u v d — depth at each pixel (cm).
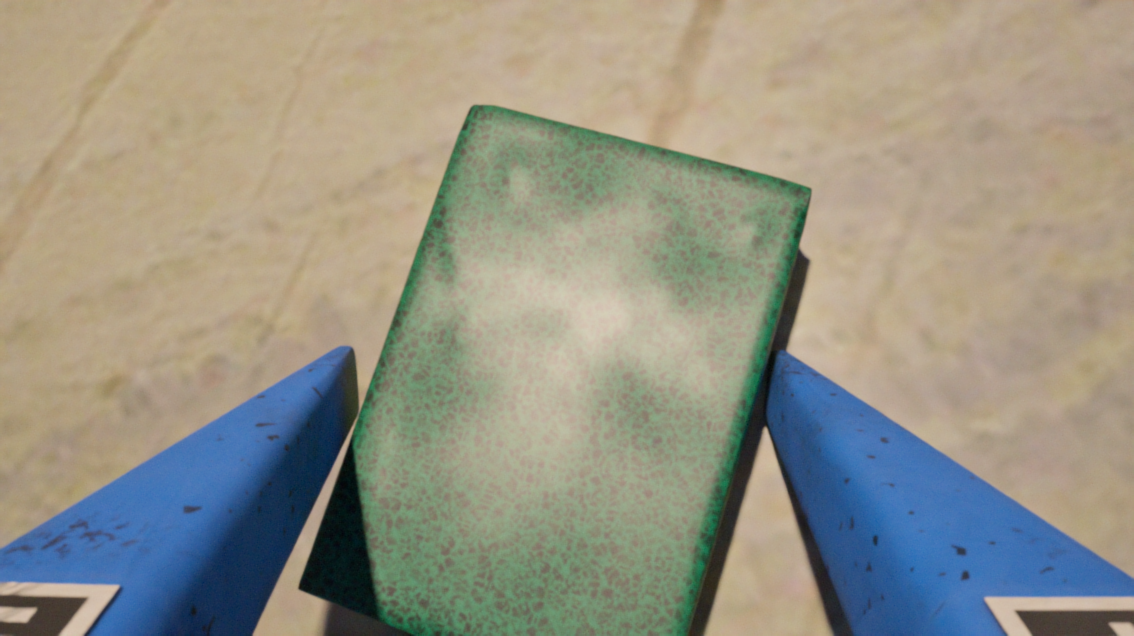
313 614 20.3
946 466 13.3
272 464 14.0
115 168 23.7
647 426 16.9
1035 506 18.5
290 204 22.7
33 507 21.9
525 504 16.9
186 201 23.2
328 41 23.6
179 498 12.2
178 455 13.6
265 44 23.8
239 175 23.1
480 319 17.7
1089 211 19.6
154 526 11.4
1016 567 10.6
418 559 16.9
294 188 22.7
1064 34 20.6
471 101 22.5
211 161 23.3
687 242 17.5
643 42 22.2
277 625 20.3
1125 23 20.4
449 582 16.8
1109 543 18.1
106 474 21.8
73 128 24.2
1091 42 20.4
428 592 16.8
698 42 21.9
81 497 21.8
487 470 17.1
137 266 23.0
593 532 16.7
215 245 22.7
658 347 17.2
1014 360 19.2
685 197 17.7
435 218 18.3
